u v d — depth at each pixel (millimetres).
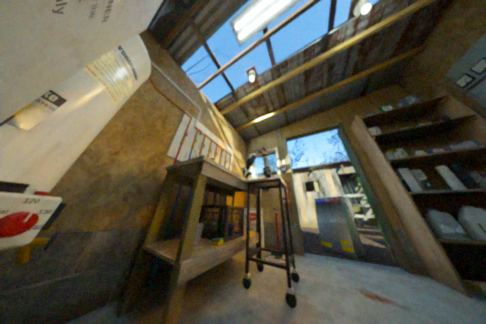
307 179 4957
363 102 1794
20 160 256
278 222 1692
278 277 901
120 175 706
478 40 876
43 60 100
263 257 1310
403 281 844
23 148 258
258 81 1666
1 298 361
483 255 801
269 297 679
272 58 1391
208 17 1077
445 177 949
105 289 564
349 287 779
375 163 1326
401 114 1360
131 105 824
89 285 524
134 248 697
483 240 757
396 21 1121
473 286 716
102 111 433
